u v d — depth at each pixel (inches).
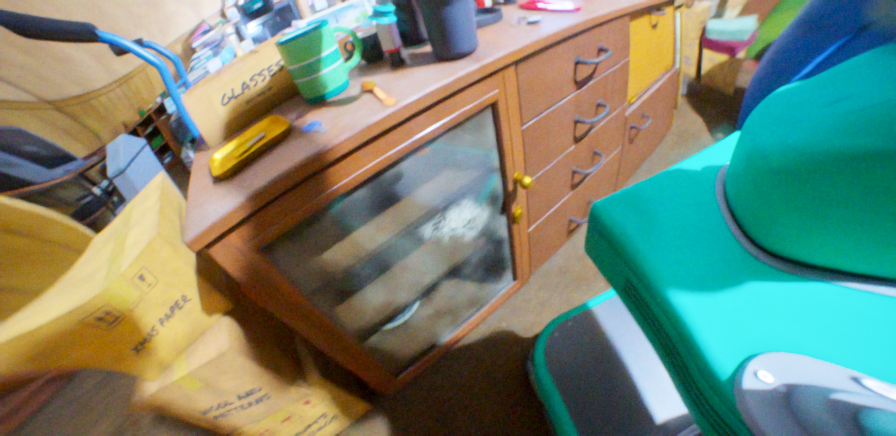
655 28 29.40
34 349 11.18
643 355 20.39
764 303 6.06
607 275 11.20
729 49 50.89
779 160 5.89
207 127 17.70
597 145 29.47
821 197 5.46
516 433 26.99
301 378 23.98
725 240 8.03
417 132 16.20
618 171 36.57
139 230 15.62
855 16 27.89
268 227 13.67
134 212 18.54
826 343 5.29
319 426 27.90
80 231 40.56
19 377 40.51
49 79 84.62
